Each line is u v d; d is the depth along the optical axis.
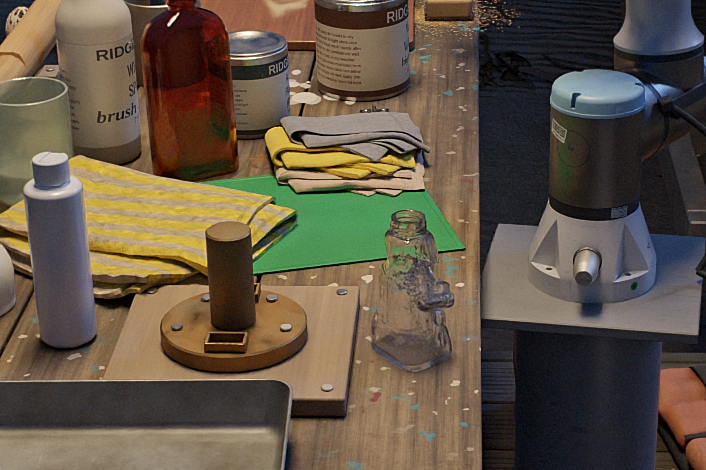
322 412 1.364
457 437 1.335
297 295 1.523
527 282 1.728
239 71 1.880
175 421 1.346
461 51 2.172
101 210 1.667
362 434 1.342
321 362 1.412
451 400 1.386
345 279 1.591
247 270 1.416
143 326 1.477
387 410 1.375
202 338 1.421
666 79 1.706
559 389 1.723
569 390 1.718
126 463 1.305
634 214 1.683
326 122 1.864
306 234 1.678
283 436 1.326
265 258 1.631
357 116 1.887
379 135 1.806
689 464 2.700
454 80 2.074
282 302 1.477
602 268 1.672
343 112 1.985
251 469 1.293
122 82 1.818
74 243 1.441
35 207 1.423
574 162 1.649
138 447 1.326
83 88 1.809
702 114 1.748
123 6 1.806
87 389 1.341
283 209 1.685
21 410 1.348
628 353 1.702
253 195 1.705
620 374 1.709
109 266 1.574
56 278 1.448
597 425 1.729
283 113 1.923
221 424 1.345
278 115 1.916
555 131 1.657
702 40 1.717
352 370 1.435
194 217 1.644
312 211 1.727
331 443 1.331
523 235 1.830
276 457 1.306
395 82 2.020
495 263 1.770
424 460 1.306
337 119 1.877
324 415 1.366
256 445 1.324
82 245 1.449
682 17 1.702
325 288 1.535
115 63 1.805
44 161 1.423
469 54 2.160
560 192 1.674
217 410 1.342
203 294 1.494
